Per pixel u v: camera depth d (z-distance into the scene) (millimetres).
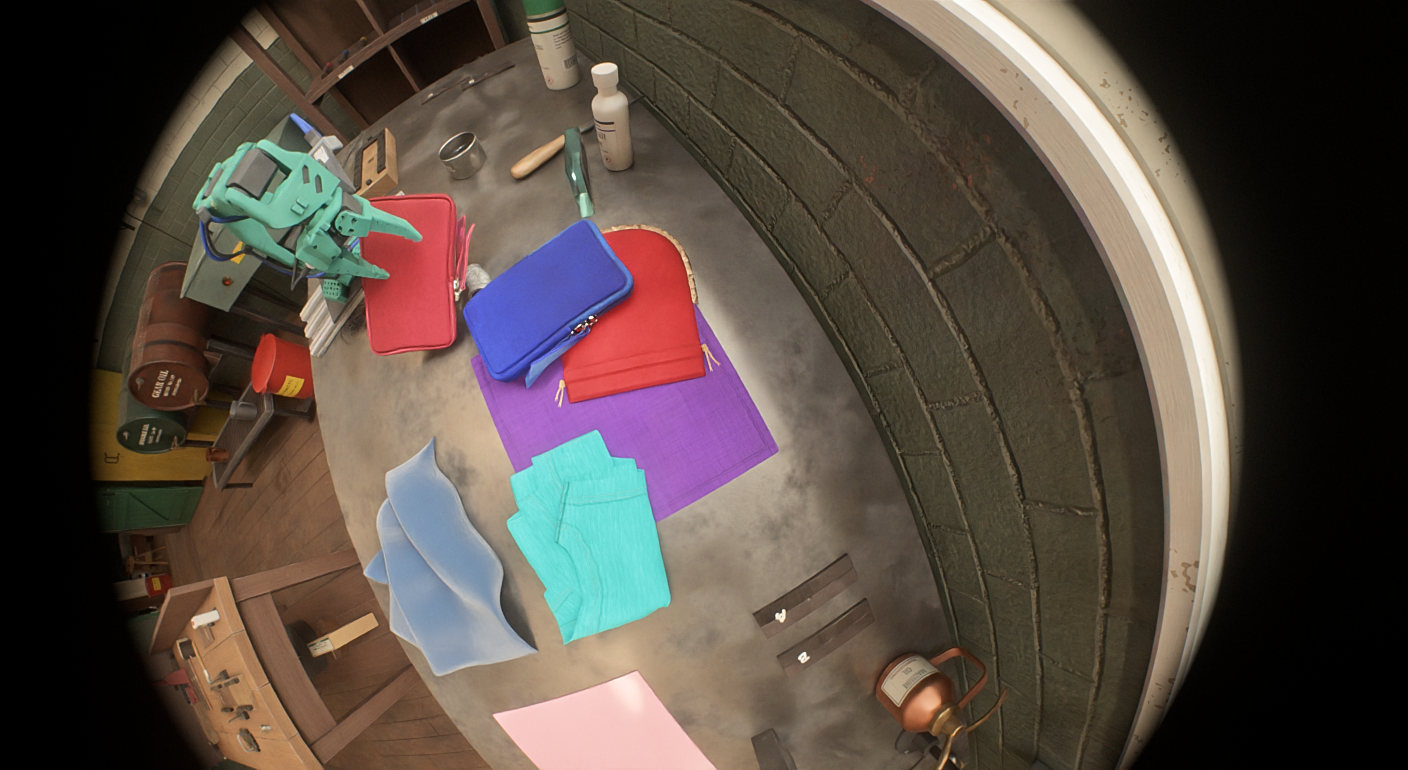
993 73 52
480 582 266
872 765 265
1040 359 124
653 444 316
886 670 281
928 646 288
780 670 290
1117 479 82
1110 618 79
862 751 270
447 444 317
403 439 317
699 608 299
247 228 129
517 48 409
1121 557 77
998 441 180
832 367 326
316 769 279
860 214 215
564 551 294
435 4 424
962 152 107
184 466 848
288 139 462
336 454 315
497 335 287
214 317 754
